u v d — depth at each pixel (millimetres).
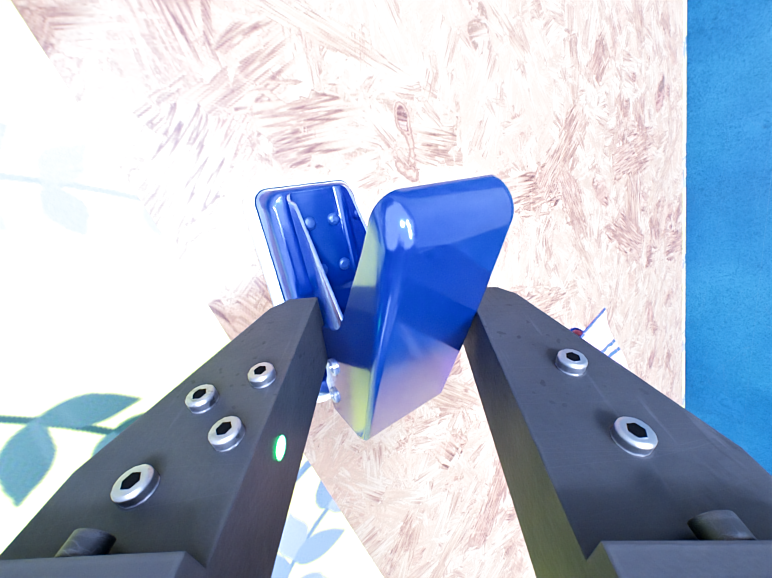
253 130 122
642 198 350
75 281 101
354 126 146
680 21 351
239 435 56
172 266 115
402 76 157
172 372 119
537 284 250
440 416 203
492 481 247
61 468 104
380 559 188
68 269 100
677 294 470
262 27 120
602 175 290
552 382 63
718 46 540
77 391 104
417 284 60
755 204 594
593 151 275
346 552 177
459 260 63
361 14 141
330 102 138
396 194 51
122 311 108
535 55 214
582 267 289
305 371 85
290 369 74
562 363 65
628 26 284
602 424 54
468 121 186
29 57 90
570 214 266
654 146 352
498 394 71
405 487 193
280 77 125
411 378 90
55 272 98
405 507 195
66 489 52
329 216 124
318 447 155
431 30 163
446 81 173
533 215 235
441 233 55
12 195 91
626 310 363
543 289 256
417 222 51
